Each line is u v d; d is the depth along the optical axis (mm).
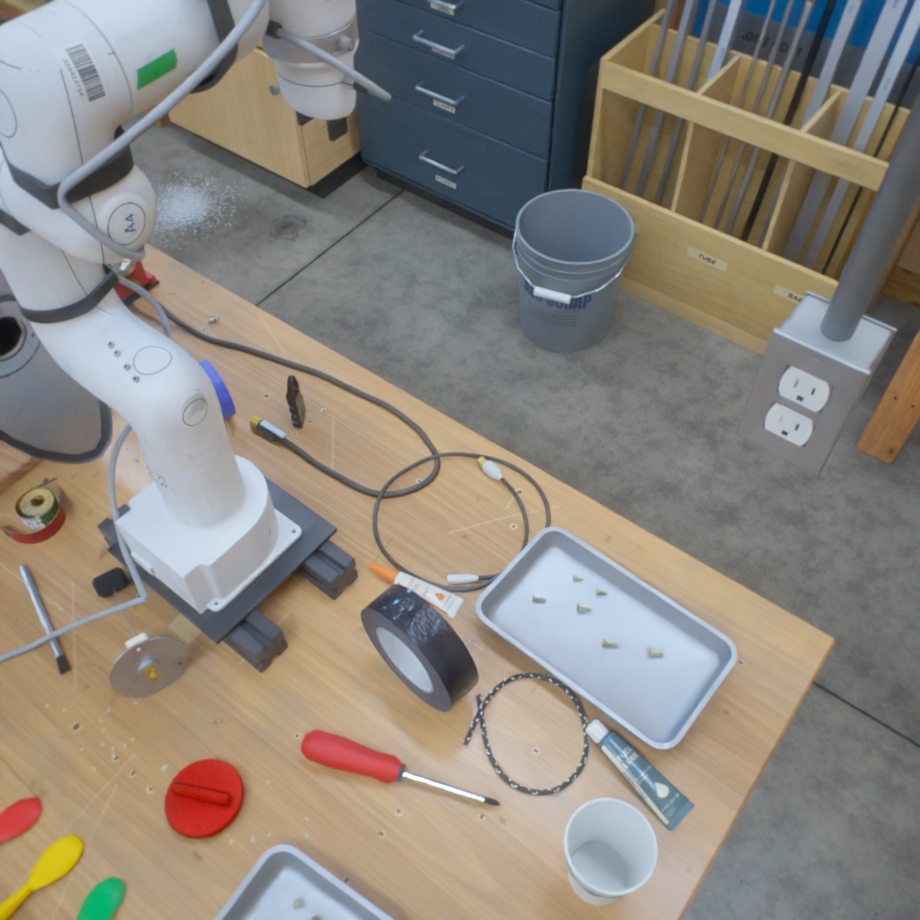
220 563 909
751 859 1654
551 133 2315
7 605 1007
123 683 913
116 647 976
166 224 2758
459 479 1107
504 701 936
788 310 2263
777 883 1629
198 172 2916
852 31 2096
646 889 827
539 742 910
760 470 2184
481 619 959
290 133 2598
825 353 614
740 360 2402
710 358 2407
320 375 1204
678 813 864
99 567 1036
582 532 1060
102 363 787
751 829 1686
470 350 2431
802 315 640
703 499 2134
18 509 1070
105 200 615
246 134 2733
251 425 1147
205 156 2968
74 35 555
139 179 633
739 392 2334
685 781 886
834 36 2125
